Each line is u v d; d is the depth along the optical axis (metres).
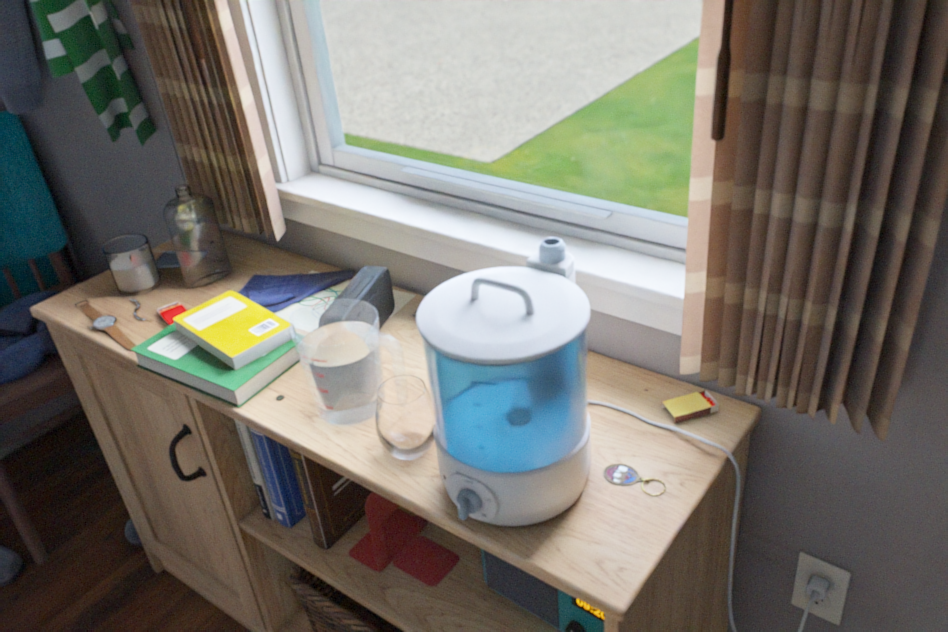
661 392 1.156
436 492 1.028
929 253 0.800
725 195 0.908
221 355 1.248
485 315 0.888
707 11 0.815
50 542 2.014
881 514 1.094
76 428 2.385
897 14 0.737
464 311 0.899
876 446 1.049
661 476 1.018
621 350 1.232
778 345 0.949
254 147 1.386
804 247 0.875
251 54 1.404
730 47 0.819
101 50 1.651
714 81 0.807
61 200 2.183
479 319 0.882
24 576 1.931
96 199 2.057
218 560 1.625
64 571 1.932
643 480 1.010
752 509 1.227
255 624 1.662
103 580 1.898
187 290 1.525
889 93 0.768
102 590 1.874
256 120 1.407
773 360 0.963
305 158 1.548
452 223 1.328
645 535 0.942
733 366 1.011
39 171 2.029
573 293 0.915
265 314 1.315
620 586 0.886
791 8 0.770
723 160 0.885
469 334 0.860
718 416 1.103
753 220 0.894
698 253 0.963
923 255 0.808
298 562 1.383
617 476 1.023
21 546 2.012
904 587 1.129
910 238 0.830
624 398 1.151
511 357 0.827
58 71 1.594
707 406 1.104
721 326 1.001
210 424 1.349
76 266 2.307
